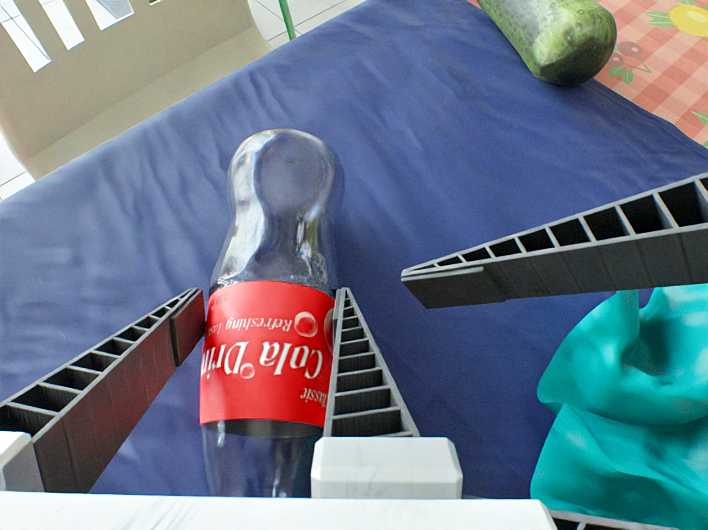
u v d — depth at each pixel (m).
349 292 0.194
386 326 0.245
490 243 0.158
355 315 0.175
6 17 1.545
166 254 0.262
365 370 0.129
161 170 0.290
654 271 0.135
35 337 0.237
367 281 0.257
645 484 0.185
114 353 0.152
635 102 0.331
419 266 0.173
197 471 0.209
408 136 0.308
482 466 0.213
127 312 0.245
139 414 0.147
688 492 0.179
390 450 0.091
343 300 0.184
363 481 0.085
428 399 0.227
